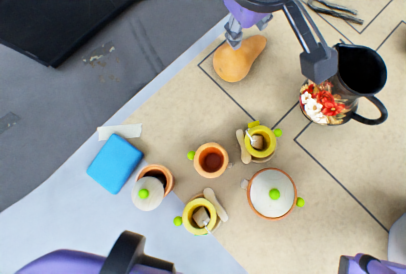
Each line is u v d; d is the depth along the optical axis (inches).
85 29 51.80
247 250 15.00
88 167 15.37
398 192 15.92
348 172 16.16
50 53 49.51
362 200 15.78
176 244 15.02
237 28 9.96
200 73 17.46
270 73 17.57
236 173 15.99
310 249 15.08
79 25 49.91
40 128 51.97
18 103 53.11
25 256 14.72
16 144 51.13
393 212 15.63
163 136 16.42
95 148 16.19
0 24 42.15
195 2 59.53
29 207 15.27
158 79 17.34
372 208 15.67
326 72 7.62
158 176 15.08
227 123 16.71
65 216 15.18
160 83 17.28
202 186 15.77
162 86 17.19
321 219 15.48
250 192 13.13
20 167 50.09
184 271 14.68
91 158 16.04
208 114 16.82
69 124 52.31
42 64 50.02
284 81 17.46
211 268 14.77
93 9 49.73
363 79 12.92
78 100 53.55
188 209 14.05
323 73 7.58
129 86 54.47
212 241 15.11
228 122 16.72
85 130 52.11
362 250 15.09
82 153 16.09
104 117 52.82
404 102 17.33
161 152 16.19
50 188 15.54
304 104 15.08
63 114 52.78
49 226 15.04
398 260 14.03
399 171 16.23
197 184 15.79
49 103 53.26
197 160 14.55
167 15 58.59
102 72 55.09
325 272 14.77
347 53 12.07
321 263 14.89
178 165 16.03
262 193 12.62
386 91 17.48
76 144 51.40
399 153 16.50
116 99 53.76
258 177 13.19
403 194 15.90
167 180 14.22
